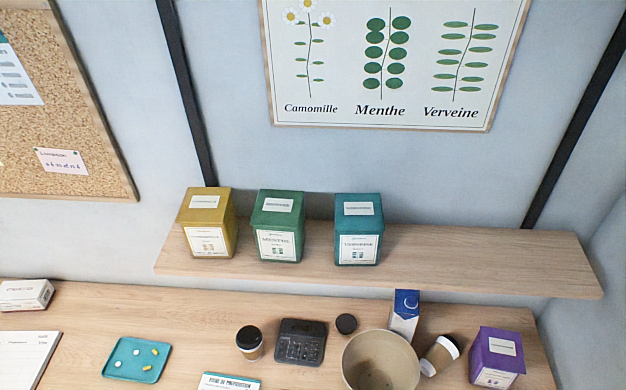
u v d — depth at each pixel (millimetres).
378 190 933
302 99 777
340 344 1127
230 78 771
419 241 937
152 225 1084
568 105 751
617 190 876
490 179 884
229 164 917
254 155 893
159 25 712
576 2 633
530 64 705
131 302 1236
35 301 1186
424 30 670
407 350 1010
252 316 1194
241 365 1091
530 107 760
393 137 831
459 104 757
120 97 820
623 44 657
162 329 1171
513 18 646
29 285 1213
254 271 888
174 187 980
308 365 1079
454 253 910
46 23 713
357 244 836
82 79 778
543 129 790
